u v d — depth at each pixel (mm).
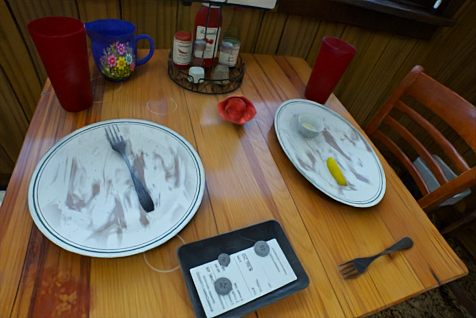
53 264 311
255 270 359
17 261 304
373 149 615
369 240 435
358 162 553
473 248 1359
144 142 466
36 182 358
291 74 782
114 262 331
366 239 435
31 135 439
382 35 991
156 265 341
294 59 863
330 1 819
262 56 826
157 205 394
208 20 598
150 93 585
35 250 317
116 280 317
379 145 1646
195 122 548
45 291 290
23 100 823
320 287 364
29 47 708
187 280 327
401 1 933
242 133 554
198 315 300
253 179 477
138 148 461
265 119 602
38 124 459
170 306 310
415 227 475
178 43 609
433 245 454
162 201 400
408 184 1489
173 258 353
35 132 445
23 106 839
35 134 442
